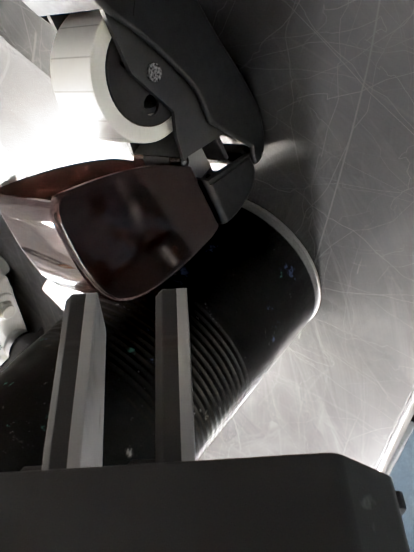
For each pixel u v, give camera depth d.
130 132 0.259
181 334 0.173
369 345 0.371
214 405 0.308
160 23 0.250
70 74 0.246
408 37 0.242
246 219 0.344
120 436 0.272
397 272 0.322
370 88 0.265
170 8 0.252
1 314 0.601
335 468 0.133
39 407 0.269
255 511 0.127
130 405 0.278
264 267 0.333
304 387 0.441
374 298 0.344
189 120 0.277
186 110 0.274
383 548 0.129
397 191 0.290
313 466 0.133
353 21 0.251
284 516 0.126
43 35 0.368
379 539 0.130
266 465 0.133
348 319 0.367
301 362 0.424
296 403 0.461
